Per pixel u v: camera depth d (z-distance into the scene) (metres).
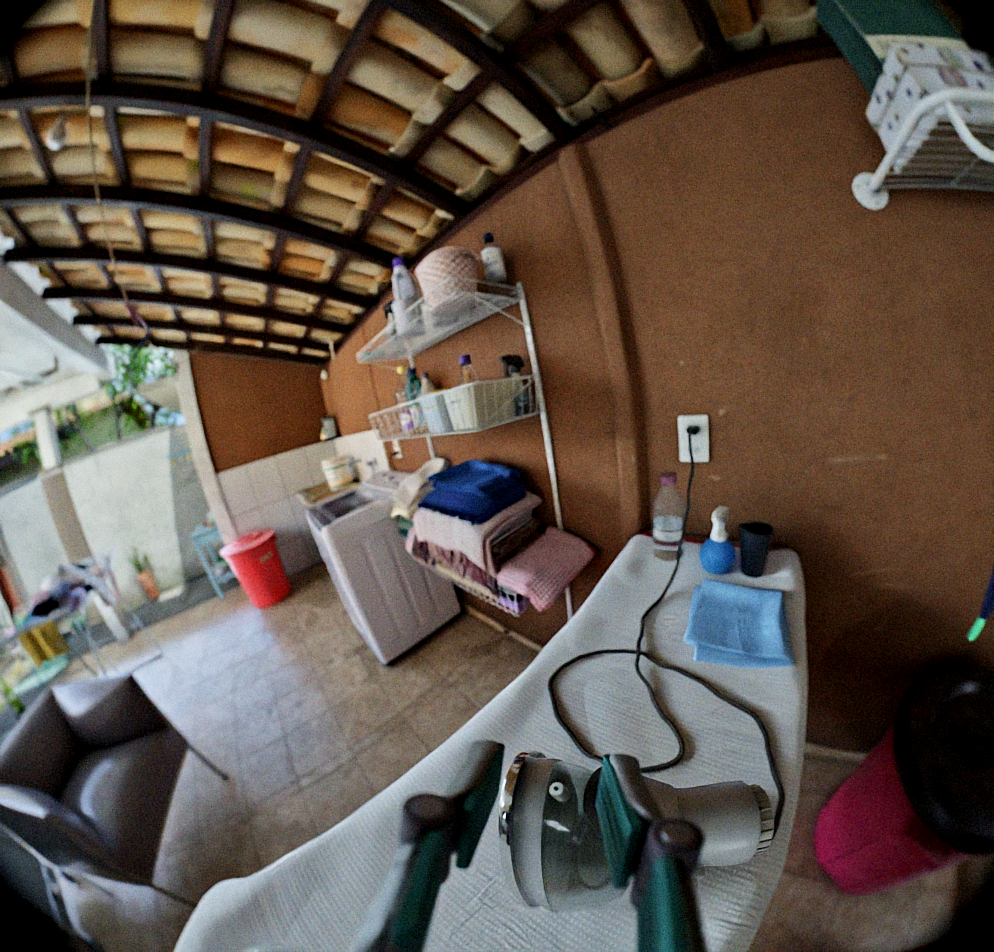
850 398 0.365
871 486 0.360
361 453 2.408
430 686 1.301
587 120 0.572
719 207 0.423
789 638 0.314
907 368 0.254
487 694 1.215
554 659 0.443
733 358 0.530
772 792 0.140
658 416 0.703
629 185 0.531
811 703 0.486
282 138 0.484
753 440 0.547
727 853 0.056
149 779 0.319
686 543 0.662
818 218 0.289
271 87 0.343
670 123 0.390
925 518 0.261
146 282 0.965
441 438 1.447
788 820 0.103
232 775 0.690
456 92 0.533
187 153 0.408
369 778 0.813
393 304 0.935
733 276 0.467
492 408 0.830
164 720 0.550
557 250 0.736
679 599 0.497
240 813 0.528
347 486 2.520
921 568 0.267
